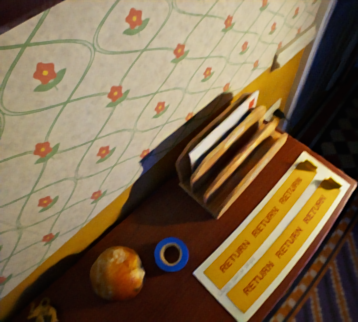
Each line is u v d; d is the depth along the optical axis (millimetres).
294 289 972
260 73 516
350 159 1283
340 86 1616
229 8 298
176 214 436
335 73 1454
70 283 387
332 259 1010
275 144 424
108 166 331
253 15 349
